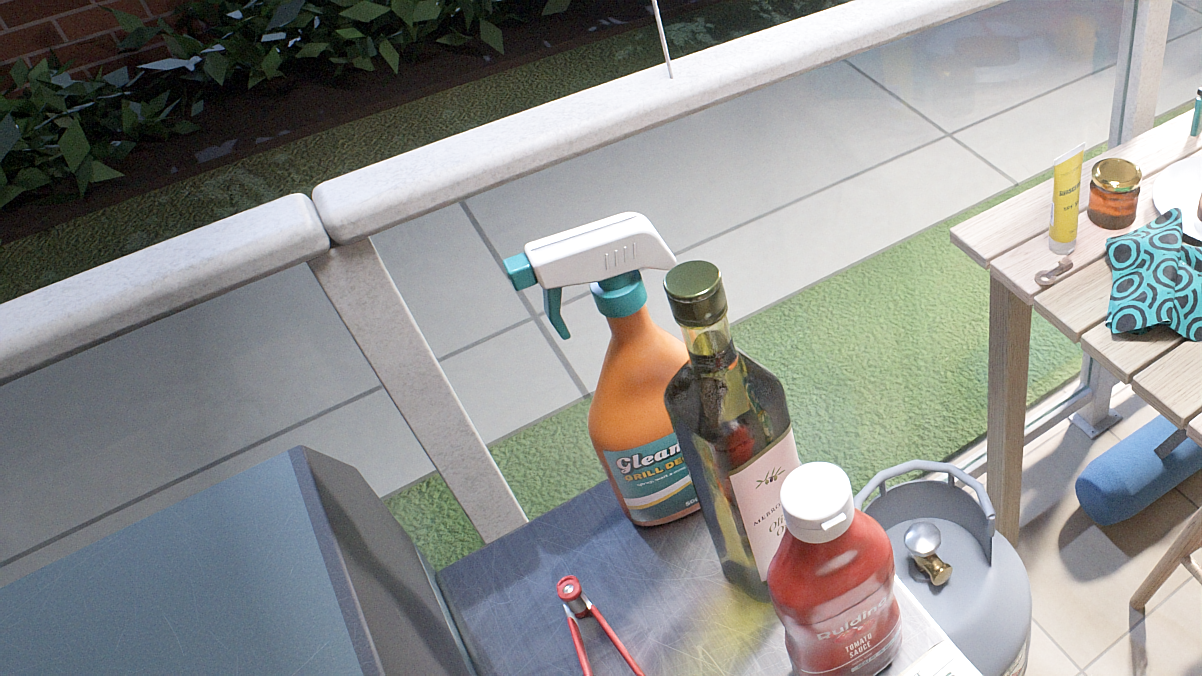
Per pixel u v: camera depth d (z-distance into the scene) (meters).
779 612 0.560
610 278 0.585
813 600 0.547
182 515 0.448
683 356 0.658
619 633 0.662
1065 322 1.092
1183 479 1.784
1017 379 1.380
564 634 0.659
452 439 0.918
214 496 0.458
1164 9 1.319
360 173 0.760
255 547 0.438
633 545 0.715
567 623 0.665
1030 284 1.137
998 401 1.412
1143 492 1.702
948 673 0.621
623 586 0.689
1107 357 1.055
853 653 0.607
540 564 0.699
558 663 0.643
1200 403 1.008
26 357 0.618
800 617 0.553
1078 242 1.199
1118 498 1.681
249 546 0.438
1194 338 1.074
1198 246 1.202
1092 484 1.691
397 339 0.822
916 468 1.272
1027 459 1.865
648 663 0.647
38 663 0.388
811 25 0.970
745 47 0.932
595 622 0.667
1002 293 1.258
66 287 0.649
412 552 0.653
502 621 0.663
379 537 0.560
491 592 0.680
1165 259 1.098
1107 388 1.873
